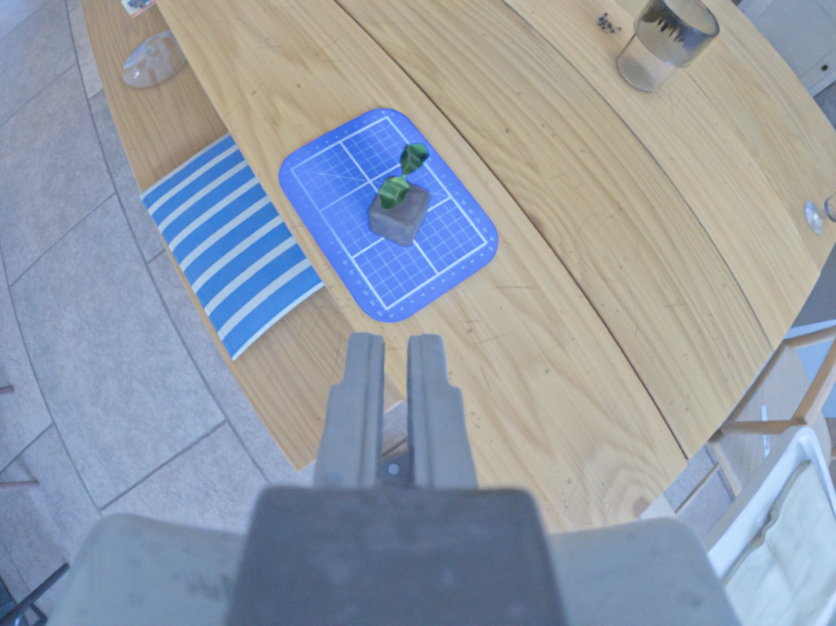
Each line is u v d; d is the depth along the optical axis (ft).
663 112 1.288
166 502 2.984
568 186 1.166
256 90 1.115
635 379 1.078
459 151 1.143
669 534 0.179
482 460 0.993
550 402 1.039
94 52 2.136
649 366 1.091
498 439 1.007
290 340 1.952
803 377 1.894
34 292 3.129
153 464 3.034
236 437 3.184
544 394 1.041
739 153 1.314
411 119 1.147
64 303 3.164
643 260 1.151
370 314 1.022
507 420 1.018
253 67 1.131
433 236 1.077
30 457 2.821
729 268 1.202
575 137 1.206
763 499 1.113
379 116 1.129
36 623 2.270
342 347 1.975
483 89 1.201
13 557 2.533
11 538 2.579
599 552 0.173
